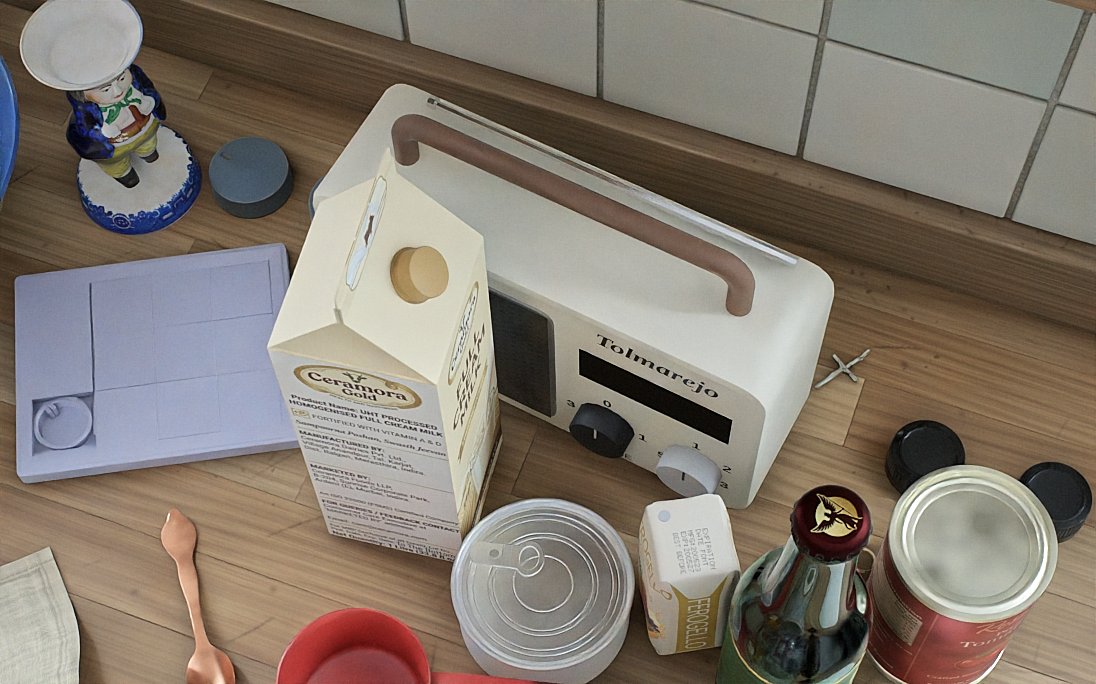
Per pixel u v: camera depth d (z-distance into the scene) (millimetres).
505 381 940
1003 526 818
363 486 868
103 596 927
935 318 989
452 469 827
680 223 856
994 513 821
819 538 690
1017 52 829
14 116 956
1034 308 980
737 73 919
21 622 919
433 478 836
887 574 828
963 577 807
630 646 910
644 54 933
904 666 876
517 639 868
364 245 720
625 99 974
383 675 904
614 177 861
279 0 1010
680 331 831
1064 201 913
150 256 1016
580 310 837
